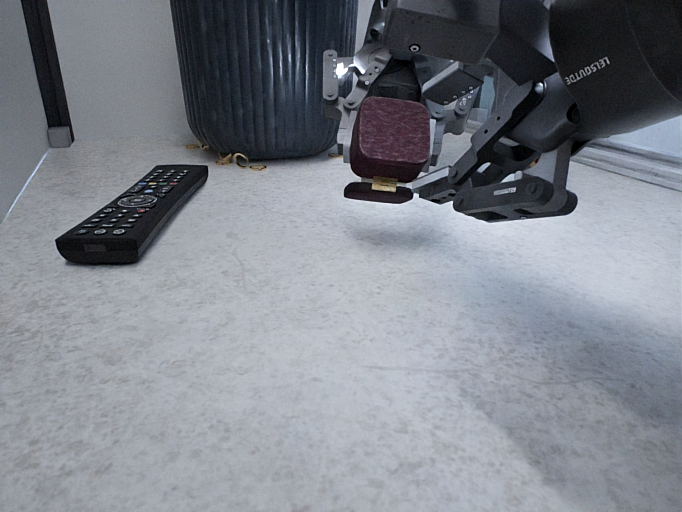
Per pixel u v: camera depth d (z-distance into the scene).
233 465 0.171
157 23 0.721
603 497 0.160
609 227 0.409
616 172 0.590
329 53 0.392
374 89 0.384
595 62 0.172
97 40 0.698
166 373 0.218
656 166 0.545
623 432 0.188
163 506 0.155
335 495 0.160
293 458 0.175
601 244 0.372
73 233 0.318
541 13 0.194
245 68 0.526
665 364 0.229
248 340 0.244
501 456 0.177
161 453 0.175
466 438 0.185
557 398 0.206
